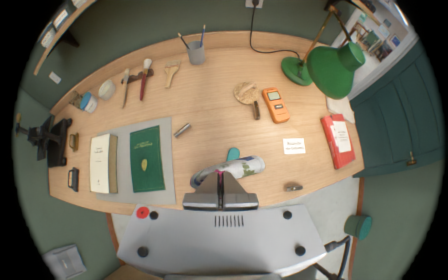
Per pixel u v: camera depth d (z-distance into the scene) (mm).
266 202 412
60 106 422
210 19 413
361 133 1152
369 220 874
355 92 1140
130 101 477
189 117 467
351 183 1316
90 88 492
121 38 351
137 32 365
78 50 242
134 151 426
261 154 447
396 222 434
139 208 71
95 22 189
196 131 456
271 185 425
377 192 925
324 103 511
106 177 351
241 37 502
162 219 68
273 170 436
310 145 462
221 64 528
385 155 770
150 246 51
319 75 229
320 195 1280
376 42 1624
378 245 574
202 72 515
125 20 278
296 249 52
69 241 325
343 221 1195
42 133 185
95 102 455
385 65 534
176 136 424
